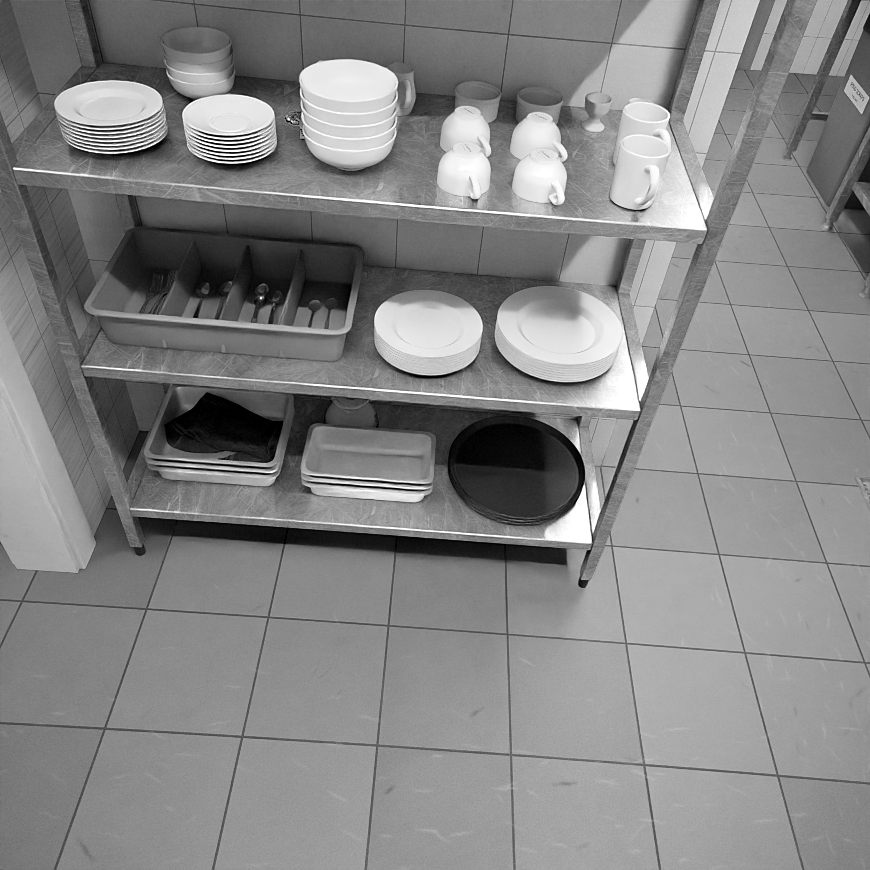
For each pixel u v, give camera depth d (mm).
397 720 1795
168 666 1847
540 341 1653
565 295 1749
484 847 1624
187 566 2039
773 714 1873
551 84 1580
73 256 1843
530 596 2049
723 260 3244
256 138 1292
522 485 2014
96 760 1691
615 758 1771
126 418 2246
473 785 1707
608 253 1853
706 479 2384
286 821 1632
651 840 1658
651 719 1841
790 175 3805
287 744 1740
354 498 1979
